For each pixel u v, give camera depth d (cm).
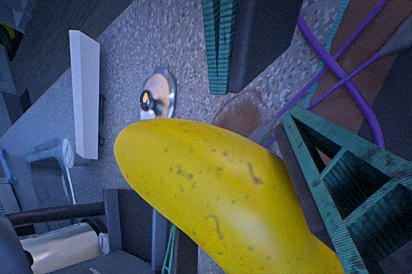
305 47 12.5
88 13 119.1
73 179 45.5
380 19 10.3
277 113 14.7
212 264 24.9
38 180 70.4
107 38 23.4
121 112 26.3
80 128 28.2
